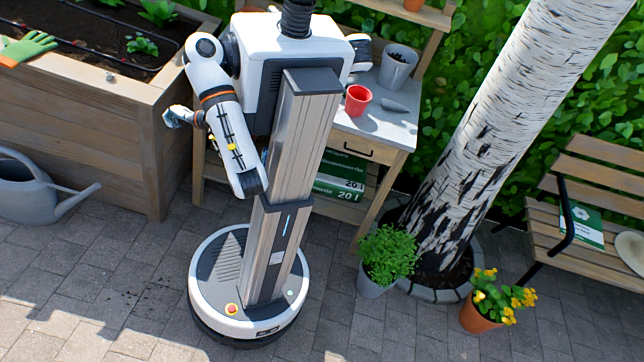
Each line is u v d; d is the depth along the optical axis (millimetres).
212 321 1759
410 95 2034
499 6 2020
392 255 2051
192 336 1932
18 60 1646
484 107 1711
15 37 1845
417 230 2235
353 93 1836
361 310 2196
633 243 2262
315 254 2356
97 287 1987
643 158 2131
